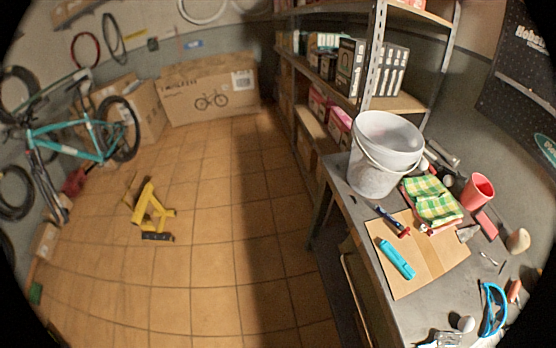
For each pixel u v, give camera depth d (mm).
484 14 248
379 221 405
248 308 868
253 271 1061
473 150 463
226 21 1989
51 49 1042
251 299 914
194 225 1327
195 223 1342
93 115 1685
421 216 379
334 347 647
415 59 670
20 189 709
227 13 1917
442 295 230
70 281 720
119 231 1215
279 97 2434
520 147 255
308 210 1415
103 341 474
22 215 625
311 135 1213
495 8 195
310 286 966
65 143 1535
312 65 992
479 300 177
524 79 192
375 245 359
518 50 179
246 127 2383
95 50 1625
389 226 390
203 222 1351
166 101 2242
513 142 282
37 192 961
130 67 2016
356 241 403
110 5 1311
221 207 1464
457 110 514
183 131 2416
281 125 2380
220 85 2288
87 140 1872
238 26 2071
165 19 1748
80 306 600
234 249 1184
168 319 752
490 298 164
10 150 606
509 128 286
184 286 948
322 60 841
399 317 226
